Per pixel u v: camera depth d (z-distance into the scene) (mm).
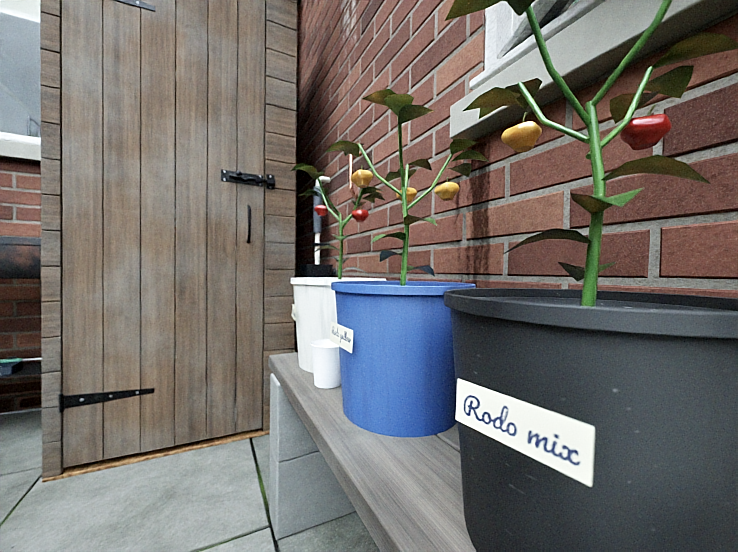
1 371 1221
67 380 1012
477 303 242
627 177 424
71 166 1006
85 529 816
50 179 984
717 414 175
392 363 464
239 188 1233
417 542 289
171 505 903
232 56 1212
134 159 1080
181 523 839
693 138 365
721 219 347
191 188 1159
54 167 988
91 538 789
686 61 371
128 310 1081
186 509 889
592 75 455
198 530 818
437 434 486
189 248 1160
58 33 985
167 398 1138
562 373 202
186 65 1144
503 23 578
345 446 446
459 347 287
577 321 189
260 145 1266
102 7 1034
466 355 273
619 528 192
